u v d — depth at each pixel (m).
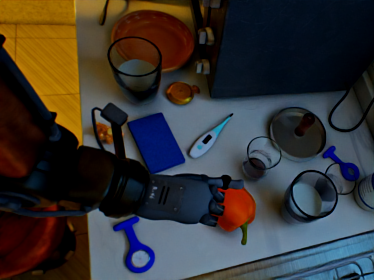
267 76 0.633
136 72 0.571
